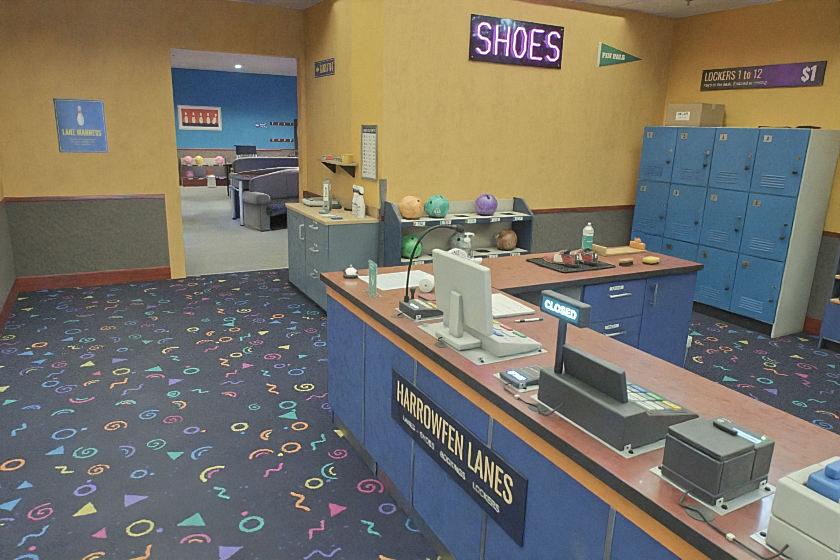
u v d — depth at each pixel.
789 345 5.031
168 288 6.123
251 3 6.220
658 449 1.547
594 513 1.543
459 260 2.165
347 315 3.025
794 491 1.133
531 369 1.981
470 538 2.126
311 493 2.806
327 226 5.027
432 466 2.338
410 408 2.447
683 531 1.261
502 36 5.331
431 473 2.352
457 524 2.202
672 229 5.988
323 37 6.036
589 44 5.828
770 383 4.238
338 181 6.040
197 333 4.860
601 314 3.493
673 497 1.344
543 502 1.729
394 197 5.216
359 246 5.207
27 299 5.607
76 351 4.407
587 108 6.006
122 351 4.435
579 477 1.576
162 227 6.325
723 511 1.295
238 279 6.559
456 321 2.218
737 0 5.389
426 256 5.311
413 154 5.205
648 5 5.724
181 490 2.797
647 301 3.660
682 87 6.293
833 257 5.142
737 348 4.919
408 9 4.872
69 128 5.718
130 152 6.015
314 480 2.909
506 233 5.621
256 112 17.427
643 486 1.383
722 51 5.861
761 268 5.212
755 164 5.173
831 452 1.560
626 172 6.473
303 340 4.780
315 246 5.330
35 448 3.109
